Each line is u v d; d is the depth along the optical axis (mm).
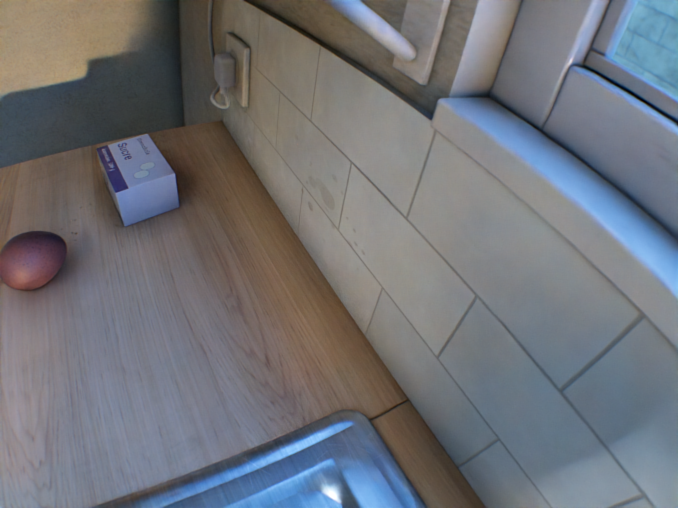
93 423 268
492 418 243
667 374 133
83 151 526
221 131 613
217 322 362
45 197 442
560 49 179
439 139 224
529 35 192
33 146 829
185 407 297
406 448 302
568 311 175
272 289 401
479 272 225
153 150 460
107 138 940
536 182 171
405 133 249
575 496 188
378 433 308
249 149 538
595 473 174
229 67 467
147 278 383
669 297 125
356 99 285
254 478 264
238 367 333
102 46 774
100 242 406
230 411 302
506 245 202
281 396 320
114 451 257
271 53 394
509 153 180
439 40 209
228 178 524
